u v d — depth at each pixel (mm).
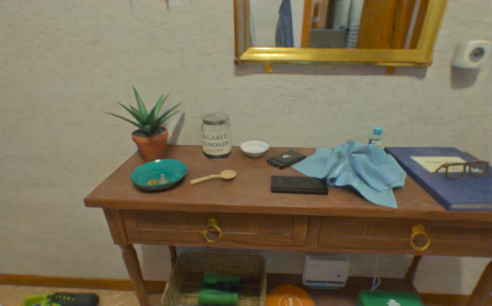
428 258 1068
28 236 1118
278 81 771
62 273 1221
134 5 697
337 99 788
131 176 605
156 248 1115
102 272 1204
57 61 774
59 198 1014
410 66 735
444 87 757
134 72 778
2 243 1146
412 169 663
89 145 900
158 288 1216
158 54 752
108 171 945
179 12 699
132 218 620
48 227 1088
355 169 648
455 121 801
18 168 958
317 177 643
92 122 859
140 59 760
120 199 572
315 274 995
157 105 757
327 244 628
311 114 813
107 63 770
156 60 760
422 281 1131
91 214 1044
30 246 1146
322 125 828
